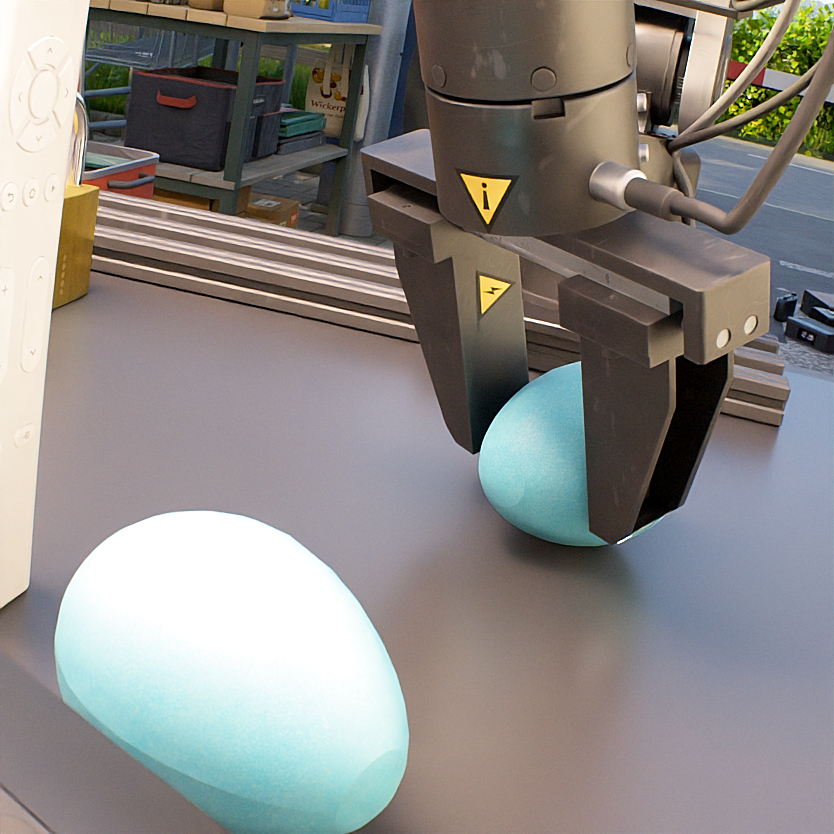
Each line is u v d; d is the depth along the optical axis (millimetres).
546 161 324
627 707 322
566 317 338
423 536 402
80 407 456
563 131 320
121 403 467
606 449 357
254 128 3882
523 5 302
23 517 311
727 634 371
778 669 354
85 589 237
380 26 4517
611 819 273
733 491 492
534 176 326
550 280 613
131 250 631
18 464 302
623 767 294
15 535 309
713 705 329
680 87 573
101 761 120
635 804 280
